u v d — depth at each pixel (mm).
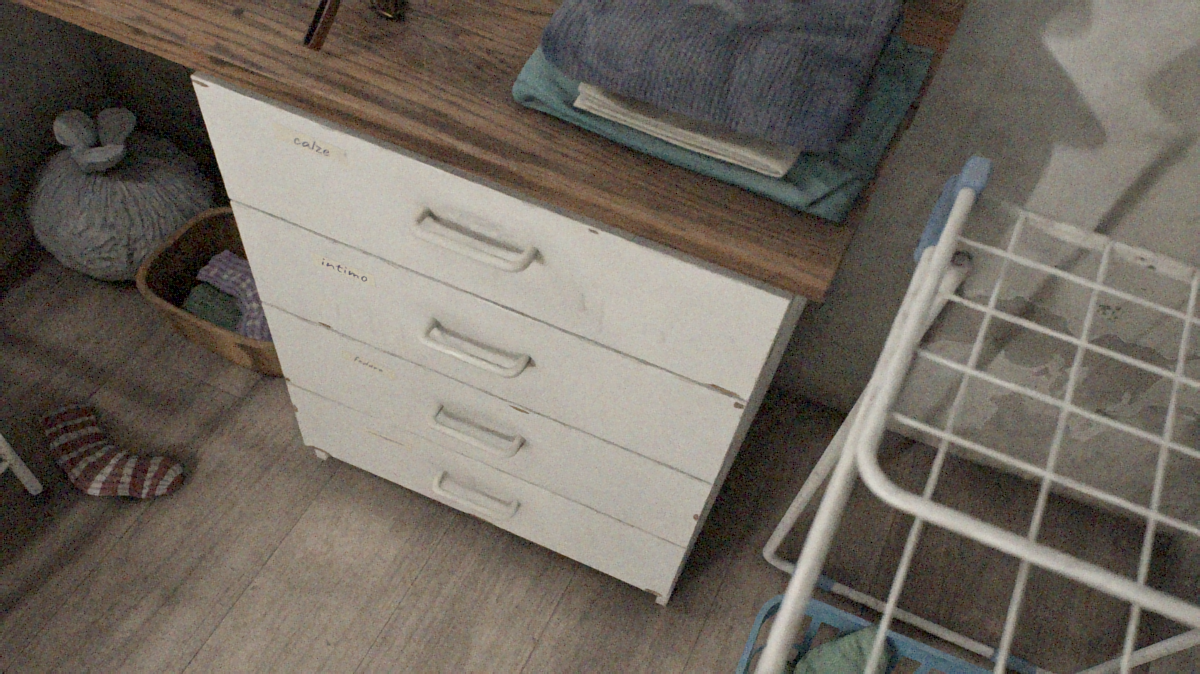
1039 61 1155
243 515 1580
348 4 975
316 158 996
